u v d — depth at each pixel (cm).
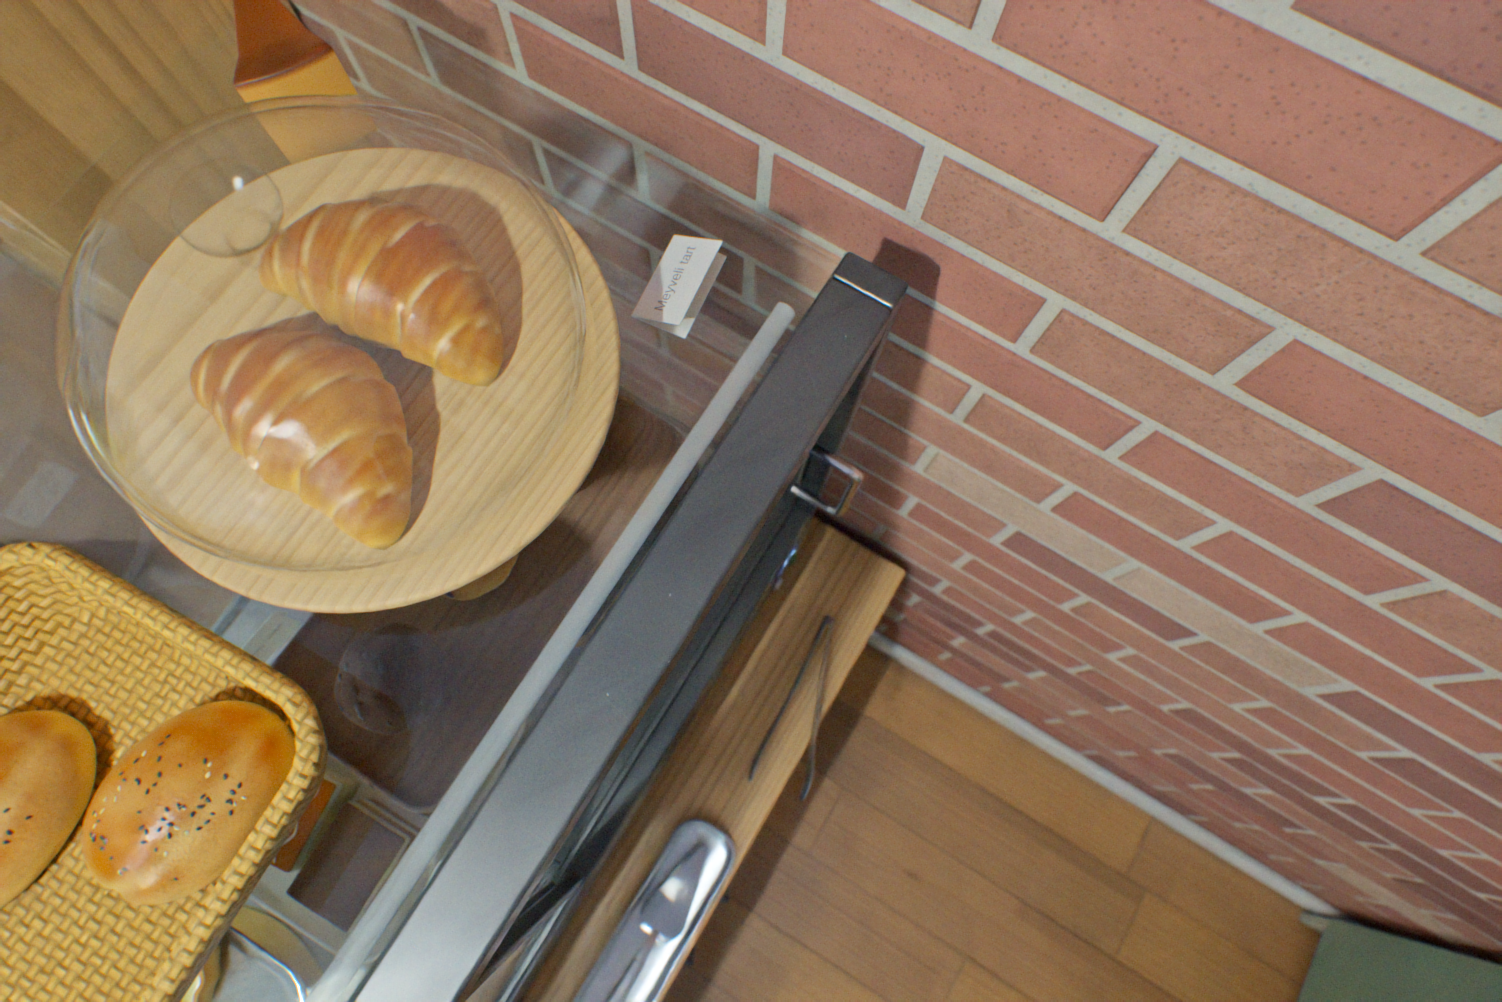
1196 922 163.6
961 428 77.3
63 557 40.3
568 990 102.2
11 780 39.4
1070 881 165.0
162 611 39.8
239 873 36.8
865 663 175.3
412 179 47.8
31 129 63.5
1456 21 30.4
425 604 63.5
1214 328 49.4
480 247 46.8
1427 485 51.1
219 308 45.4
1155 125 40.8
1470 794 84.2
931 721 172.5
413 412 44.1
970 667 152.4
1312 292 43.7
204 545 41.9
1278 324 47.1
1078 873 165.4
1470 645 62.5
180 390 44.1
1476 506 50.3
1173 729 118.3
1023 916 163.0
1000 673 144.8
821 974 159.4
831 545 117.9
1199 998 160.0
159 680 44.4
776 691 112.4
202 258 46.2
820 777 168.9
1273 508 61.4
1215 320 48.9
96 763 42.8
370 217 41.5
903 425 82.7
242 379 39.3
